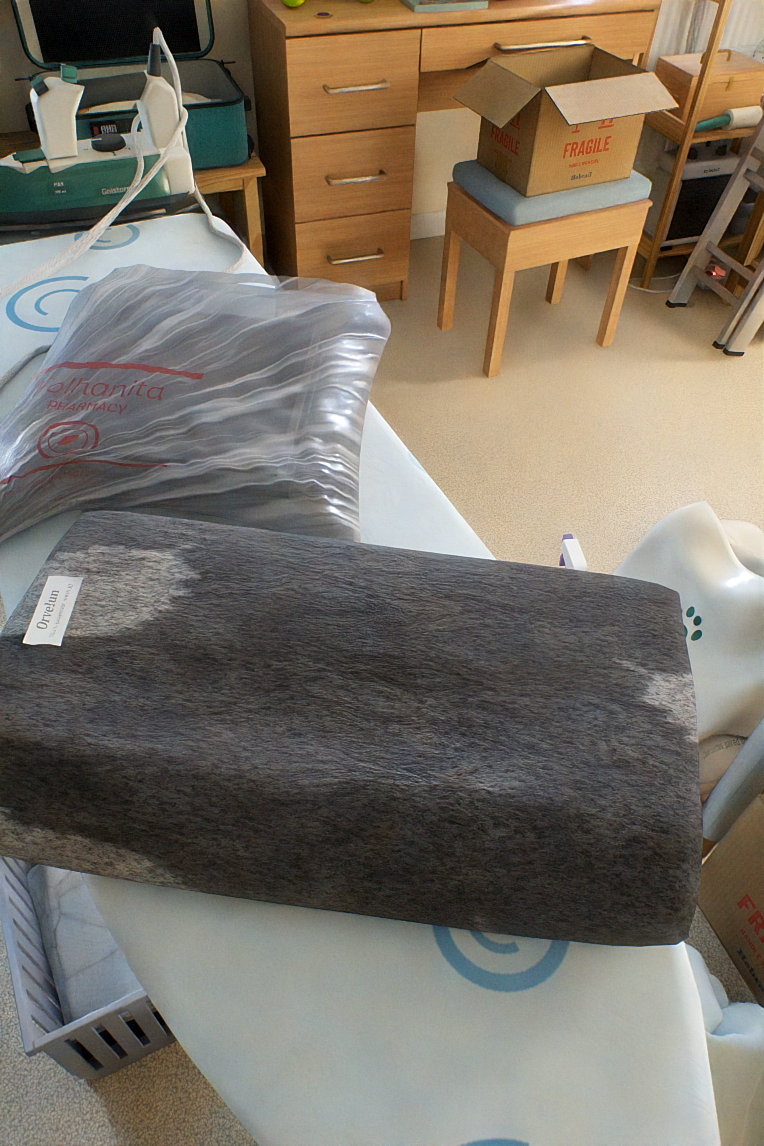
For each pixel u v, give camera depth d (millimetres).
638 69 1857
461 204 2048
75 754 444
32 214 995
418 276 2570
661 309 2471
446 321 2336
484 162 1997
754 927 1129
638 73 1861
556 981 428
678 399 2157
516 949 438
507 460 1968
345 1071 398
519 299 2490
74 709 462
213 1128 1046
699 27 2419
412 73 1993
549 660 489
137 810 437
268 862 432
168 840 436
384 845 427
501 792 434
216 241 980
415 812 430
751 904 1123
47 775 440
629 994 424
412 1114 386
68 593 506
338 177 2111
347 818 431
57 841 438
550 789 434
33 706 460
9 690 465
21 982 938
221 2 2094
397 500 677
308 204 2134
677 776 439
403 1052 404
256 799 436
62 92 937
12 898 1034
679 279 2383
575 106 1721
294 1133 380
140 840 436
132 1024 1086
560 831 422
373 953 435
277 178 2237
